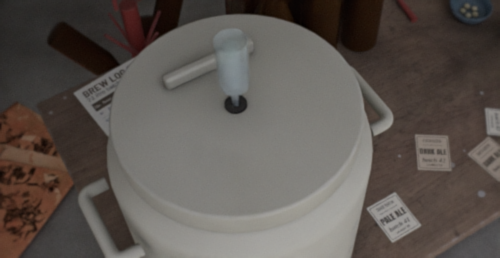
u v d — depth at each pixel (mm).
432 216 1141
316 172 689
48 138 2162
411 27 1382
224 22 807
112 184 762
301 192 676
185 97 745
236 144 710
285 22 804
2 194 2039
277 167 693
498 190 1166
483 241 1935
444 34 1370
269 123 724
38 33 2429
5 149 2130
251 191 678
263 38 791
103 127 1258
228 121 726
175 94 748
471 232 1135
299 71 762
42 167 2090
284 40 789
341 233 768
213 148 708
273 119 726
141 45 1732
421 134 1235
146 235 737
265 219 671
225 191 679
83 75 2312
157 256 775
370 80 1307
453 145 1220
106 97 1297
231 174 690
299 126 721
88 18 2463
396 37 1367
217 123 725
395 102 1276
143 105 741
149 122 728
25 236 1958
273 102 739
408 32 1374
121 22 2447
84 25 2444
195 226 690
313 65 767
